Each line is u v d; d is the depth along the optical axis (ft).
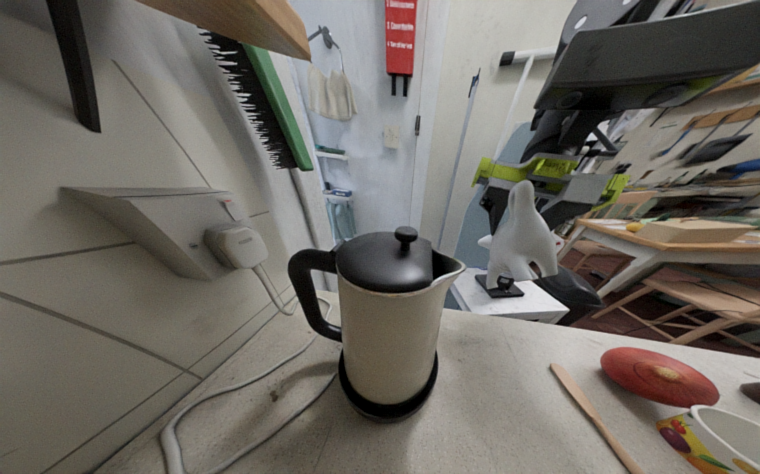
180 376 0.823
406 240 0.486
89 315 0.631
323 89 2.883
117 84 0.656
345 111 2.987
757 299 4.382
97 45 0.652
